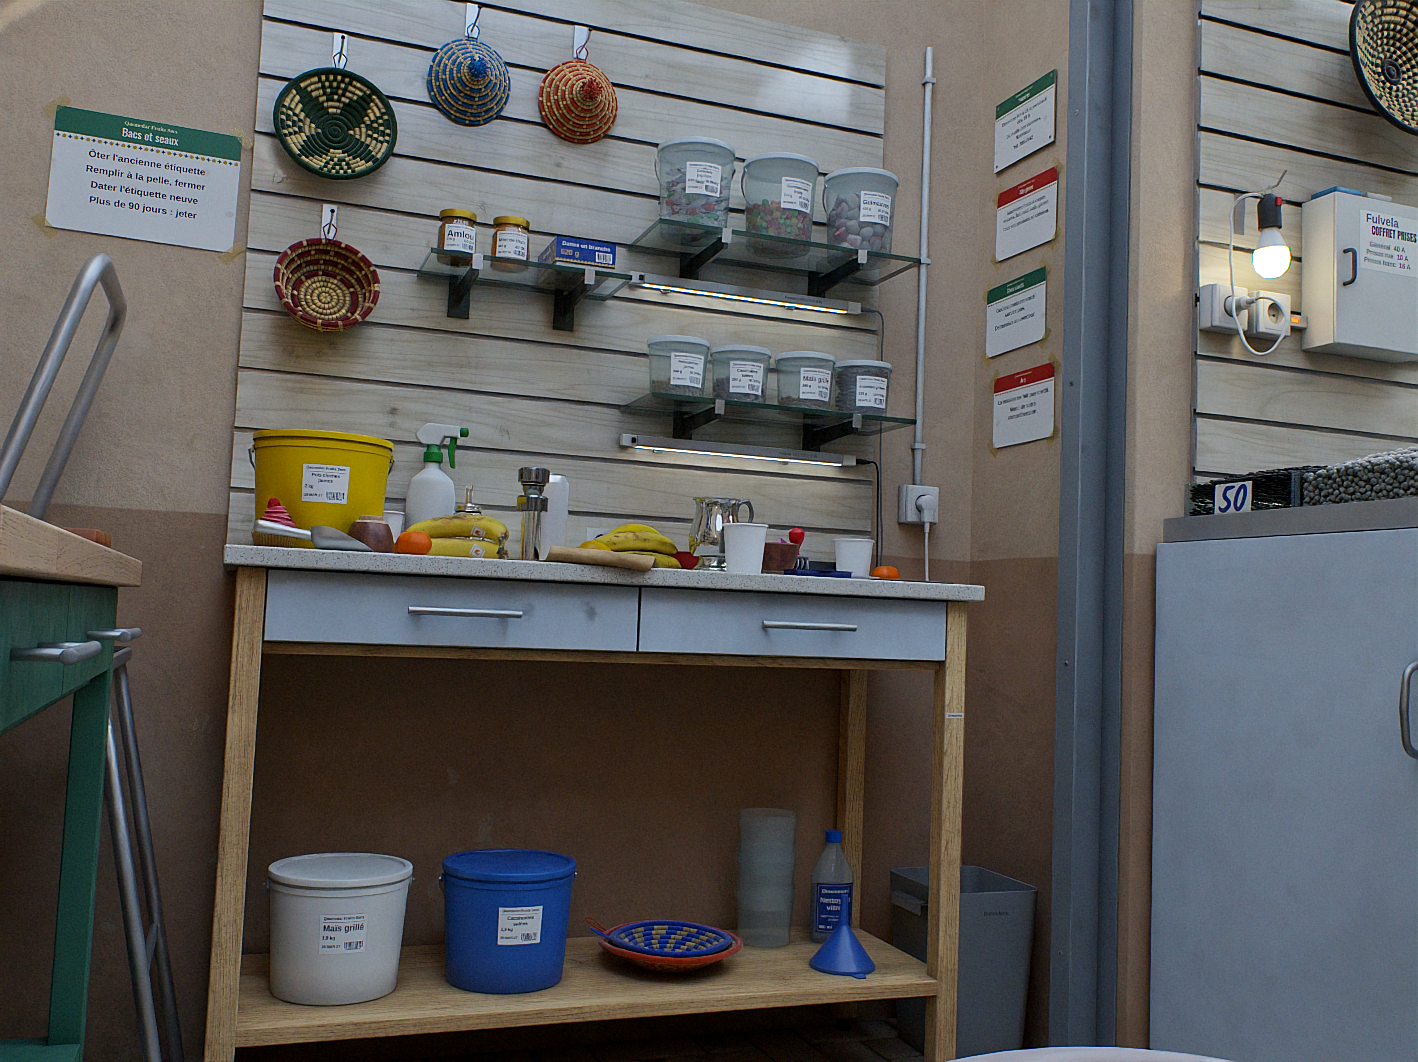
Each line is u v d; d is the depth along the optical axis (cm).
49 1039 157.5
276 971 192.5
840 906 223.6
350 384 227.4
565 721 239.8
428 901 229.1
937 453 271.7
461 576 193.3
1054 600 244.1
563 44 245.1
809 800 256.7
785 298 255.6
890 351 269.1
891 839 262.8
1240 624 202.5
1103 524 230.3
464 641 191.6
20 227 211.9
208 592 219.0
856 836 253.0
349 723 226.0
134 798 203.7
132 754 203.6
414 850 228.7
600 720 242.2
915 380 270.9
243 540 219.6
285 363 223.7
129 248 217.6
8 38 212.9
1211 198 231.3
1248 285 233.2
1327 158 243.3
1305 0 242.1
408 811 228.7
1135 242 228.5
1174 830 213.5
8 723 88.6
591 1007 195.5
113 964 210.8
